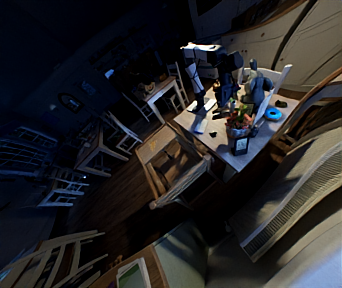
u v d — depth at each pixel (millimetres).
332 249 205
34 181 2305
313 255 209
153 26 3844
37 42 1775
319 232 265
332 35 776
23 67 2009
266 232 331
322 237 220
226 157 506
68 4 1623
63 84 3494
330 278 195
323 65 860
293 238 290
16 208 1860
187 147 663
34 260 808
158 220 1132
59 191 1708
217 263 473
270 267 275
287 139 909
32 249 843
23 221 1818
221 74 387
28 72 2204
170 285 267
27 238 1735
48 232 1945
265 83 441
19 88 2436
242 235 378
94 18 2256
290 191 329
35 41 1740
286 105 461
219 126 627
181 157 832
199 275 388
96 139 1563
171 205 1167
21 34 1556
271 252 304
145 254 323
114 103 5223
